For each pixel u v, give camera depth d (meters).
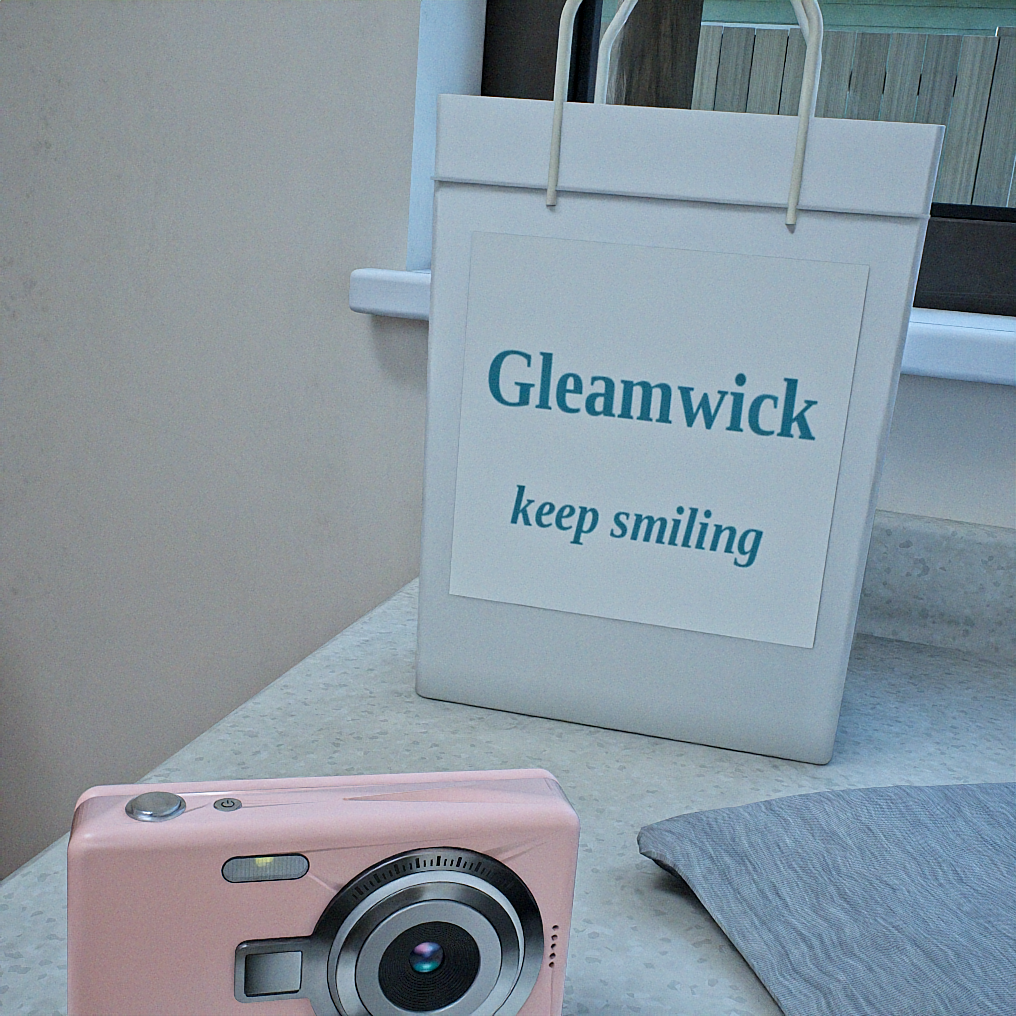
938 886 0.320
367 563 0.634
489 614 0.425
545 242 0.390
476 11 0.636
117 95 0.621
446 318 0.404
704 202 0.377
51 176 0.641
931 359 0.513
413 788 0.250
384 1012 0.243
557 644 0.422
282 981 0.238
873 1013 0.277
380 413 0.615
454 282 0.400
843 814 0.343
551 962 0.255
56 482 0.680
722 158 0.372
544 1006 0.256
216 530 0.657
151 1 0.605
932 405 0.538
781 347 0.381
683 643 0.412
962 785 0.371
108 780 0.712
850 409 0.381
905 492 0.549
